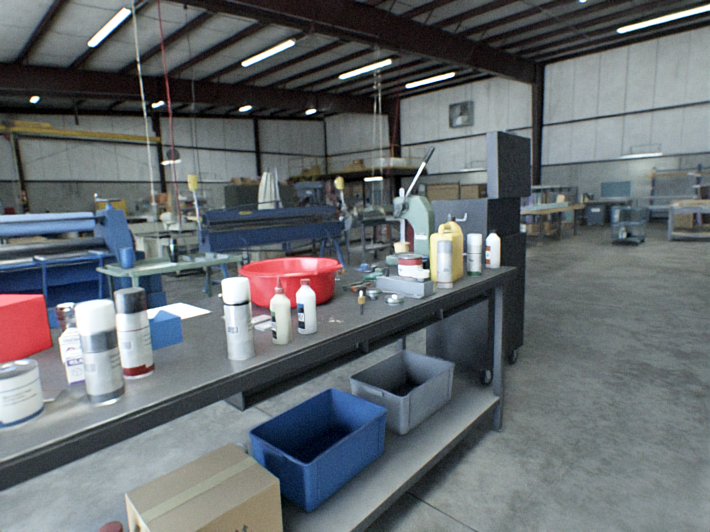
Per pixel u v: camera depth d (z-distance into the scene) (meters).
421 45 10.940
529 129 18.355
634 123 15.686
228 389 0.916
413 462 1.675
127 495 1.229
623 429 2.194
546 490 1.766
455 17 11.018
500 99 19.017
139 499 1.211
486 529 1.572
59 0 7.795
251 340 1.010
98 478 1.952
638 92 15.469
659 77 15.007
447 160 21.281
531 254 8.548
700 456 1.951
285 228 6.331
